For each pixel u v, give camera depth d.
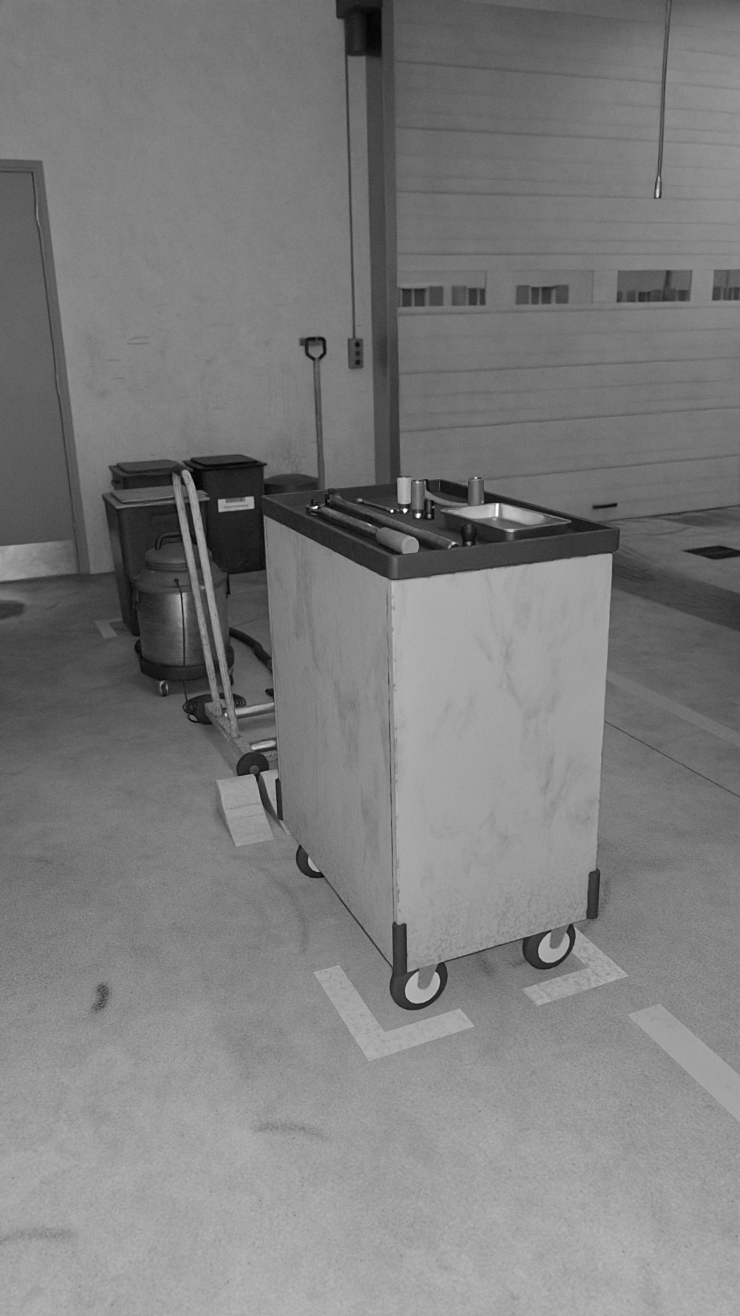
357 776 1.944
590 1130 1.712
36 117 4.951
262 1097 1.804
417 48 5.572
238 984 2.114
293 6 5.281
